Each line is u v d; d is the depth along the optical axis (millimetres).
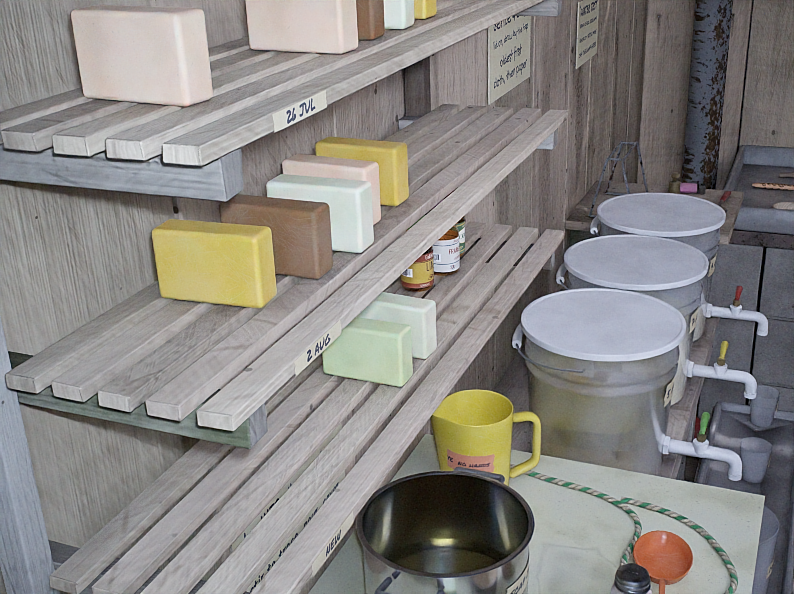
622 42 2800
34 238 753
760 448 2213
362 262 856
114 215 837
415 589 1122
